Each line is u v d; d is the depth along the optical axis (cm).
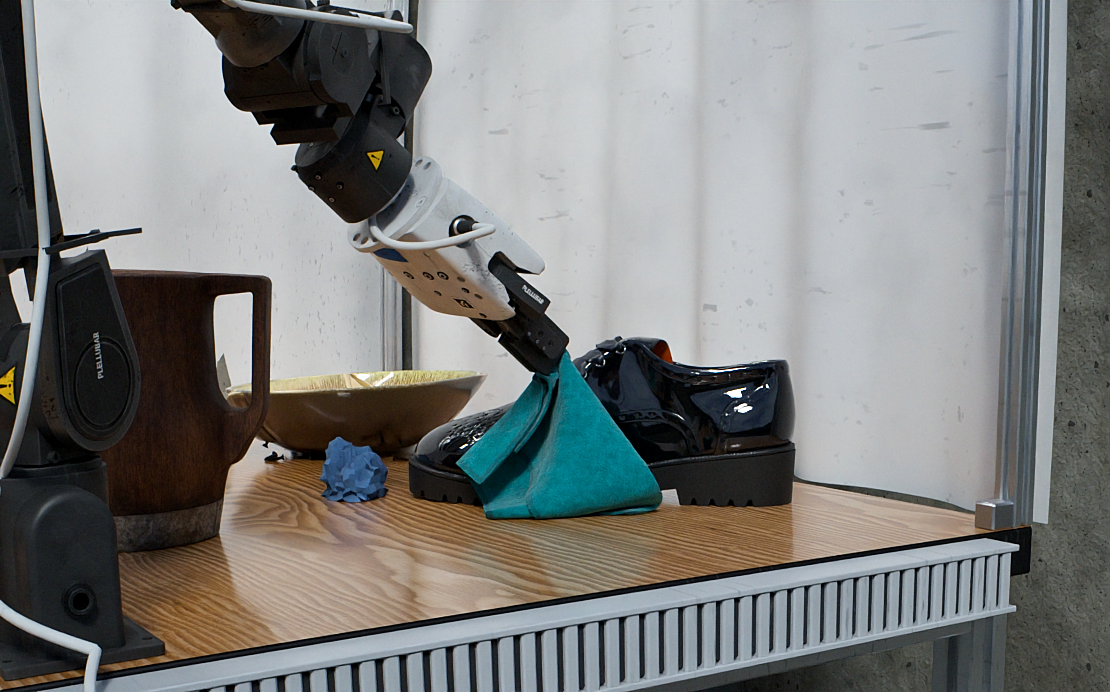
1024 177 95.5
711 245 125.5
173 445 86.2
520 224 146.9
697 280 130.1
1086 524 169.6
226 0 69.0
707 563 86.7
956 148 104.9
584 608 76.2
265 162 152.9
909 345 111.8
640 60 129.6
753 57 119.5
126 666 61.8
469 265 90.3
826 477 119.0
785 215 120.6
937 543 95.9
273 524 97.0
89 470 63.0
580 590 78.9
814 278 116.3
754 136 121.0
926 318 110.0
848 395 116.6
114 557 61.9
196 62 145.7
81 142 139.1
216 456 89.7
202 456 88.2
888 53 108.1
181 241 149.2
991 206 102.4
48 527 59.4
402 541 91.6
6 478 60.8
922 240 109.0
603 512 102.0
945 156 105.9
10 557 61.4
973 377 106.0
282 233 155.9
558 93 139.3
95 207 142.0
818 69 112.4
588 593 78.3
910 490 114.3
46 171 58.2
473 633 70.6
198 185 149.4
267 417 125.3
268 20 73.2
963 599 94.0
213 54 146.7
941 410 110.3
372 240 88.6
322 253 160.2
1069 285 166.2
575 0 135.7
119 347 62.8
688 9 125.8
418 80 88.6
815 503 109.0
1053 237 99.2
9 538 61.2
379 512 102.1
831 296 115.6
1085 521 169.6
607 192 136.6
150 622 69.7
